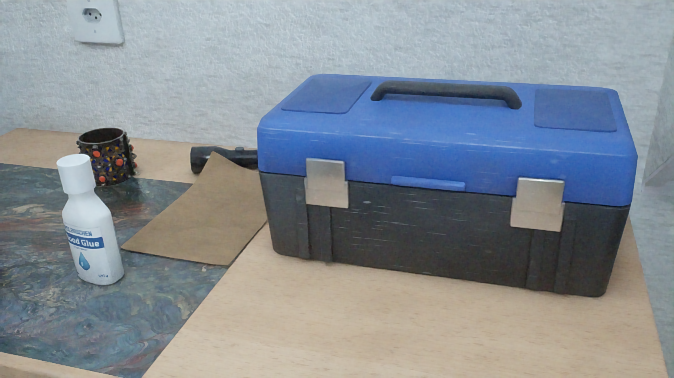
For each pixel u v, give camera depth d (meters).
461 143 0.564
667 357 0.926
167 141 1.009
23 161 0.956
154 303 0.616
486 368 0.519
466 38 0.805
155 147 0.988
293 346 0.552
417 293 0.616
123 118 1.023
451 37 0.810
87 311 0.608
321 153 0.608
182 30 0.920
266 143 0.621
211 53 0.923
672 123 0.689
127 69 0.978
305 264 0.670
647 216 0.840
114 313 0.604
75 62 1.001
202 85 0.952
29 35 1.004
